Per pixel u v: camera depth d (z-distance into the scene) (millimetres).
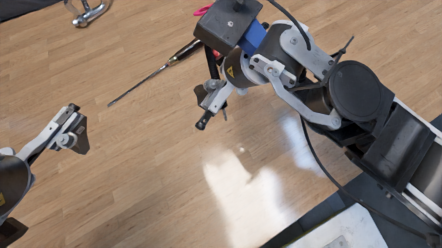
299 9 811
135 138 602
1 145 593
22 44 741
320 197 539
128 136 604
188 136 605
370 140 289
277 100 653
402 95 659
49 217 519
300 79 337
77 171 564
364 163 289
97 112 634
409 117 301
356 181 1168
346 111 281
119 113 633
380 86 309
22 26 775
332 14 800
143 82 672
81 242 497
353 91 295
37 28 771
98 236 502
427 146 312
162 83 677
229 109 640
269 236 503
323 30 768
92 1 829
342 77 299
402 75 689
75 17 746
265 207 529
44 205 530
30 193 541
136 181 554
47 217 519
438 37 754
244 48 334
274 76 290
